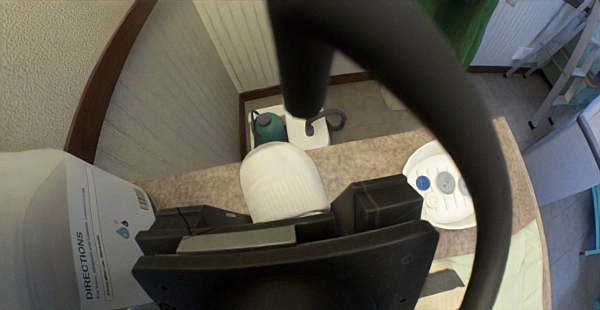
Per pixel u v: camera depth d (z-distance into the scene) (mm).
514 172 189
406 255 59
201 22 781
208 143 760
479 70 1298
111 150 304
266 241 64
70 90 210
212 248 63
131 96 370
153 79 454
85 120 236
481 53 1139
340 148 219
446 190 185
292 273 57
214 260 58
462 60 552
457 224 161
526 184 181
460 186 185
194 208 89
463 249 169
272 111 1063
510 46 1041
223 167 222
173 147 525
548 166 734
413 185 192
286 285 54
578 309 526
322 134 931
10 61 91
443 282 137
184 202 212
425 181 191
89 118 245
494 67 1258
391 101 1180
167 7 505
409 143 214
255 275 57
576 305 550
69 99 209
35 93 143
